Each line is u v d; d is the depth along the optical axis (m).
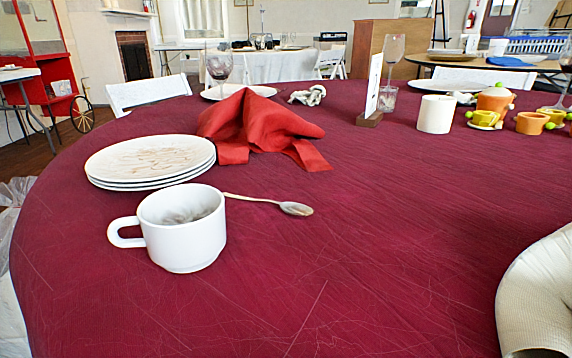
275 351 0.229
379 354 0.226
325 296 0.276
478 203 0.417
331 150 0.610
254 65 3.398
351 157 0.574
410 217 0.389
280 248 0.338
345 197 0.438
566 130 0.700
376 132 0.711
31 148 2.909
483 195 0.436
